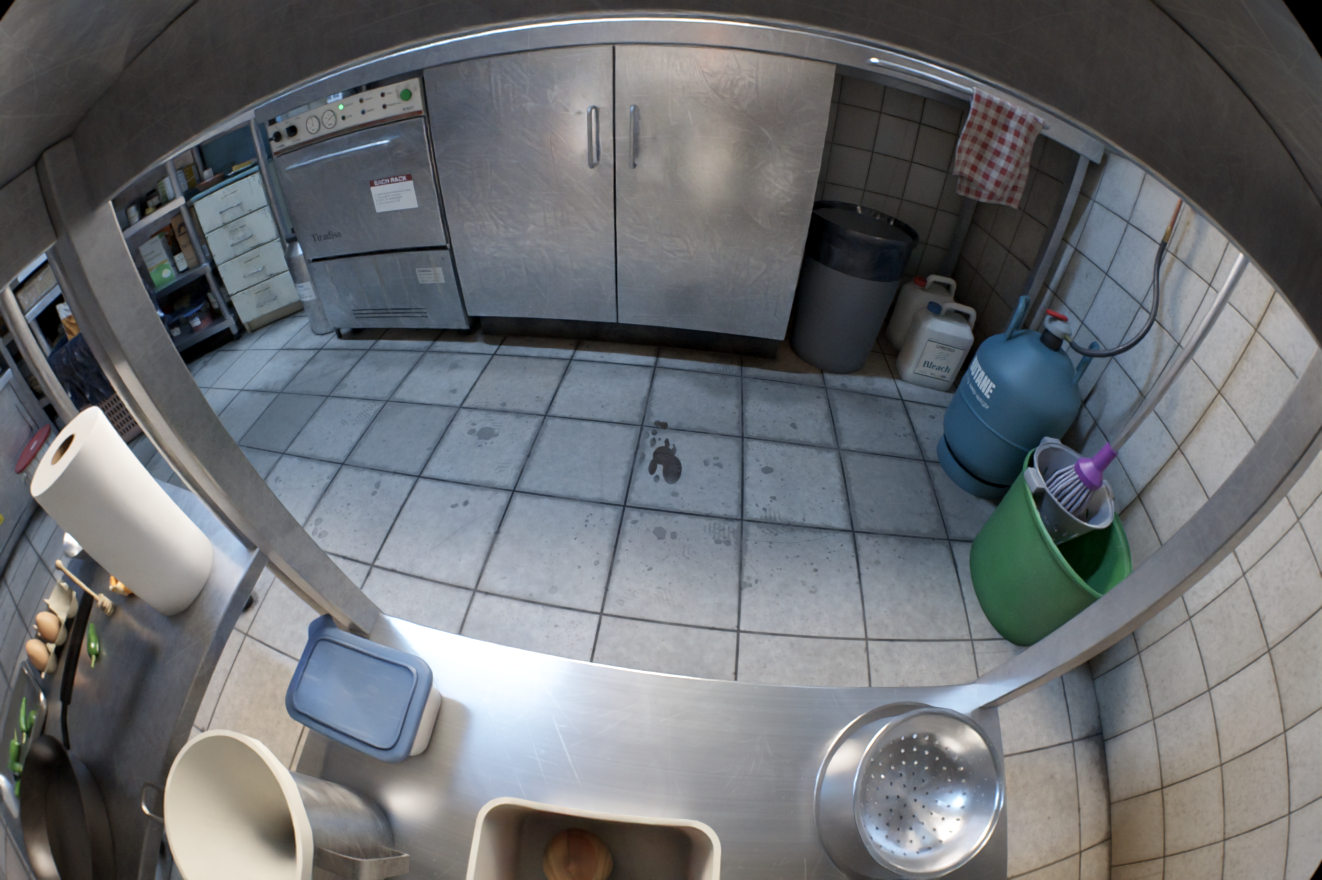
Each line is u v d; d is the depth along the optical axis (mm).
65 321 683
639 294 1174
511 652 486
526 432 1112
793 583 846
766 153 853
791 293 1104
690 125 831
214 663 309
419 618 772
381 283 1236
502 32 682
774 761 407
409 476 1006
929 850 293
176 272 1194
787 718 439
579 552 888
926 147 1171
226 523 352
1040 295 966
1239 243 59
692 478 1022
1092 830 409
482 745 410
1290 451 88
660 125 839
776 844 345
